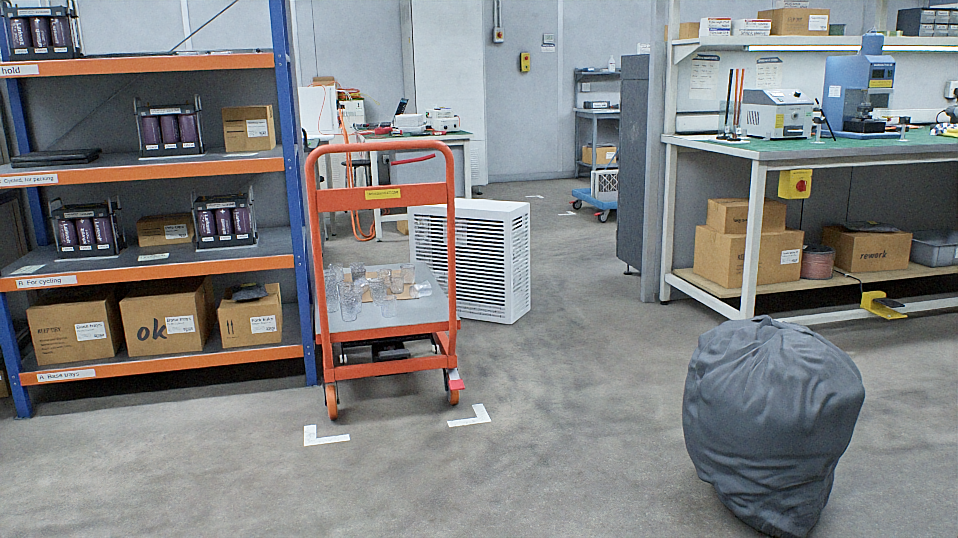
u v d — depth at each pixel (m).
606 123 7.828
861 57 3.003
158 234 2.761
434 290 2.769
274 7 2.334
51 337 2.507
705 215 3.550
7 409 2.579
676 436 2.284
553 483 2.042
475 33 6.499
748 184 3.559
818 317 3.071
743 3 7.811
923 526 1.783
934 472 2.022
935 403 2.439
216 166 2.427
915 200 3.832
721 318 3.351
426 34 6.401
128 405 2.597
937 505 1.867
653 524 1.841
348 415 2.488
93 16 6.389
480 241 3.537
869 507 1.874
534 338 3.165
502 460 2.172
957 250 3.435
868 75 2.974
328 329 2.308
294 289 3.171
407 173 5.040
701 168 3.473
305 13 6.809
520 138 7.649
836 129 3.199
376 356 2.454
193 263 2.498
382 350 2.506
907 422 2.316
